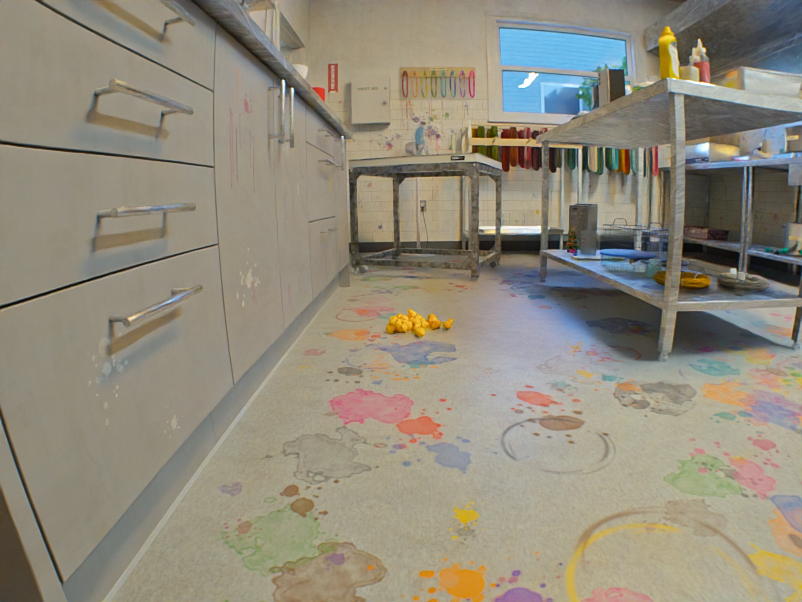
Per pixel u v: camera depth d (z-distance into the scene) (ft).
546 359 4.609
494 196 14.164
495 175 10.632
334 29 13.021
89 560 1.423
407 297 7.743
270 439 3.081
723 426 2.897
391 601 1.677
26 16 0.995
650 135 6.748
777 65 9.698
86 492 1.259
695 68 3.774
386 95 13.034
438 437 3.118
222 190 2.651
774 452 2.439
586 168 13.481
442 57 13.228
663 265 6.581
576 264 6.897
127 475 1.533
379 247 14.539
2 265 0.971
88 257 1.385
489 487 2.510
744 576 1.548
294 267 4.483
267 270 3.597
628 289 5.111
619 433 3.010
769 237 10.833
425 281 9.224
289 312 4.269
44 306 1.147
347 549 2.011
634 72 13.237
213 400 2.473
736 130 5.302
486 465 2.745
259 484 2.532
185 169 2.143
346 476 2.653
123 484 1.495
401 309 6.902
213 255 2.538
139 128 1.672
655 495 2.251
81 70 1.235
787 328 5.161
